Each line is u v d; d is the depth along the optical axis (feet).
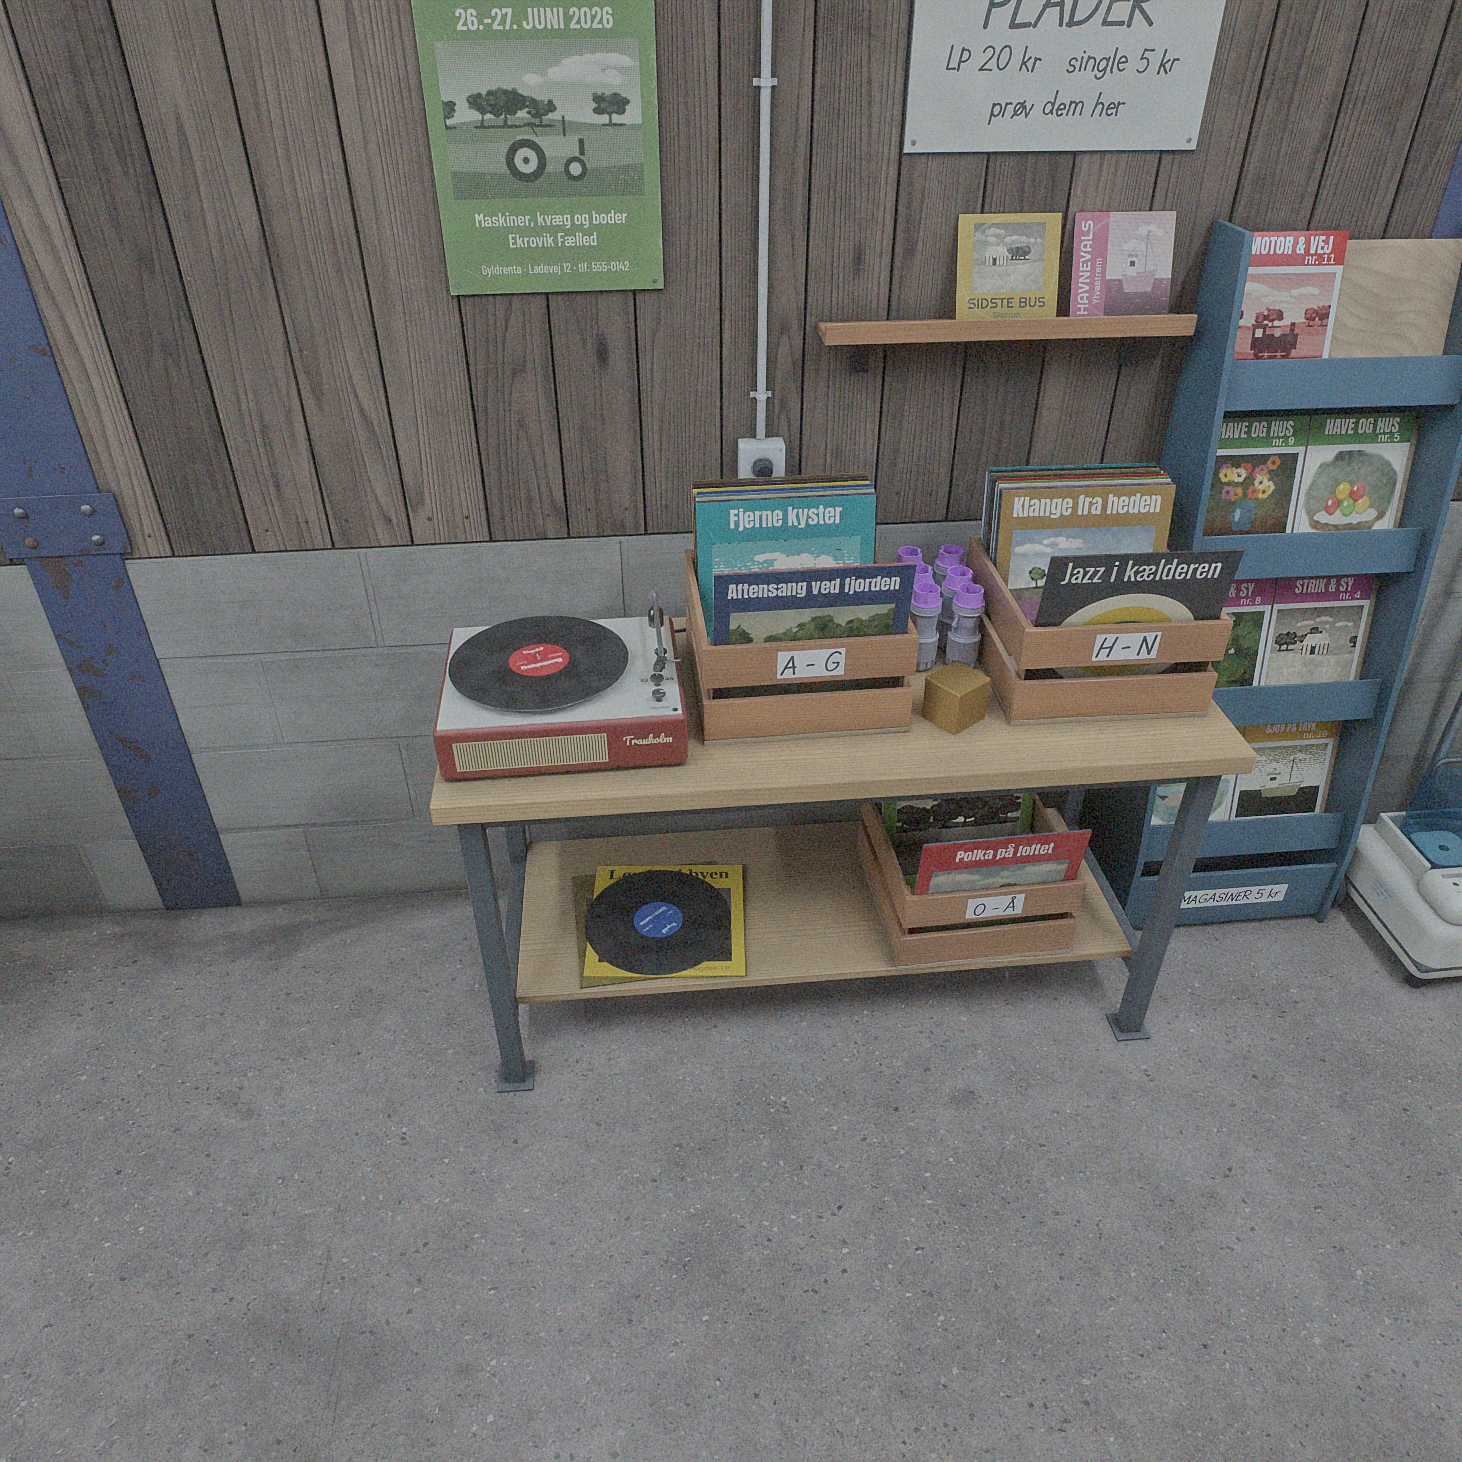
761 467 6.664
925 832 7.507
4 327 6.006
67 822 7.957
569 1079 7.243
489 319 6.253
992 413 6.862
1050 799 8.731
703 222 6.071
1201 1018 7.629
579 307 6.264
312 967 8.039
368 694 7.585
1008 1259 6.232
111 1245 6.301
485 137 5.708
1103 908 7.586
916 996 7.805
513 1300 6.052
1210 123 6.017
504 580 7.191
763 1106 7.070
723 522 6.303
